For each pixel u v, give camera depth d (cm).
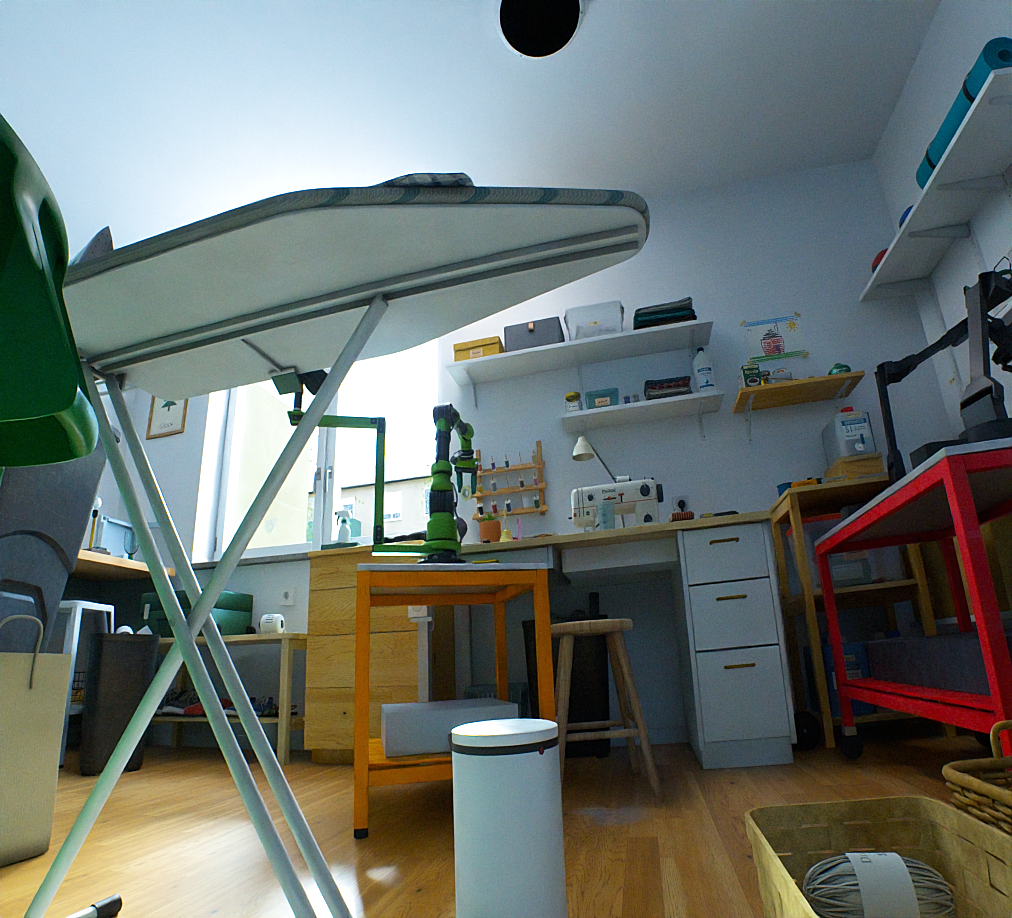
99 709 210.3
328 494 325.4
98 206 280.1
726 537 191.7
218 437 352.4
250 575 306.5
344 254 75.8
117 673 217.1
